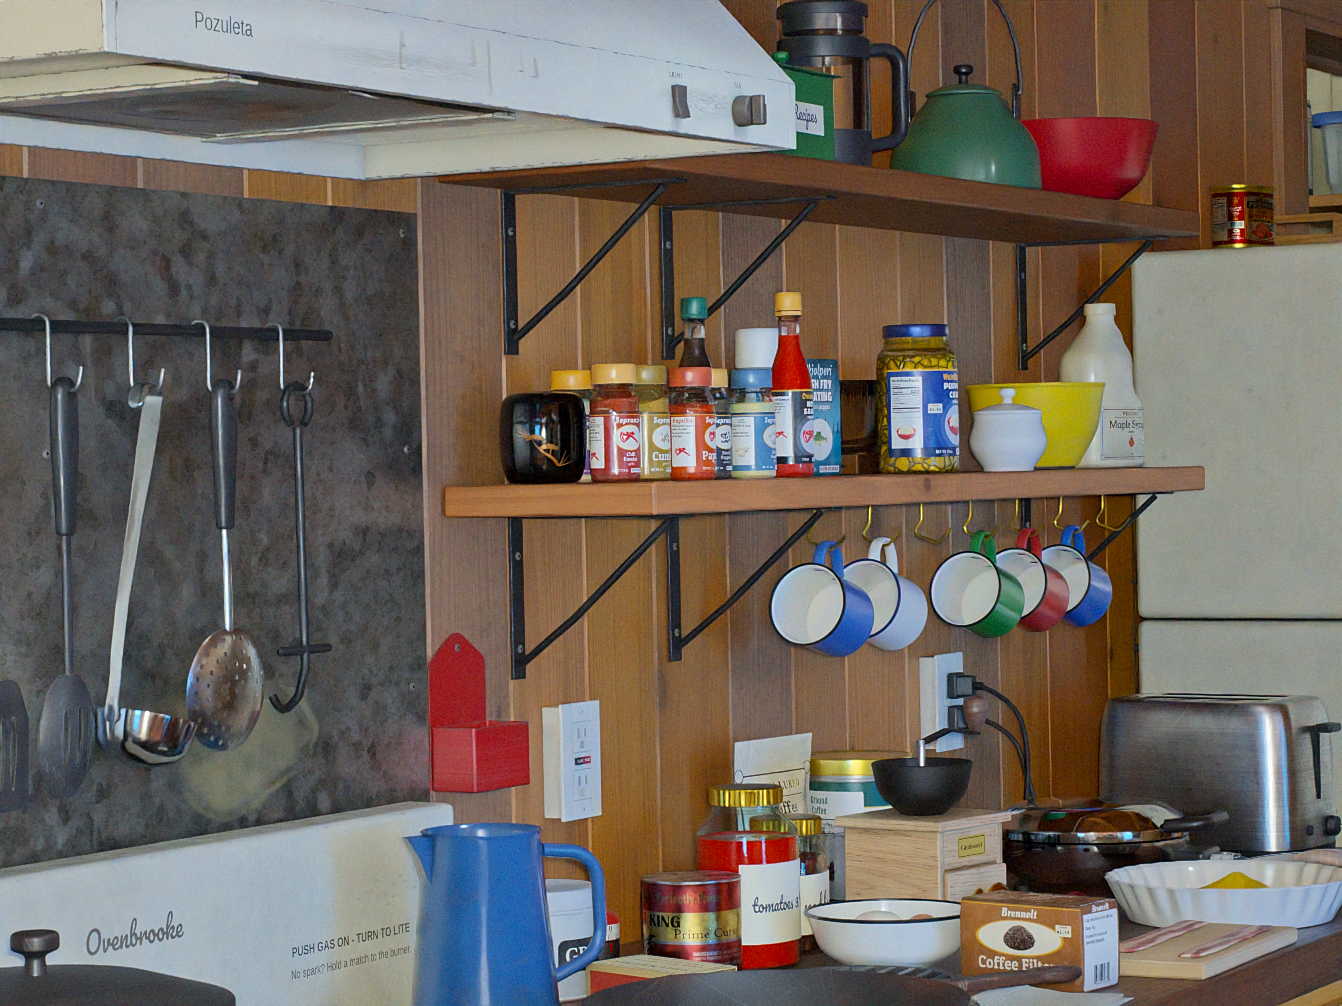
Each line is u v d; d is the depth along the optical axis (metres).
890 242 4.061
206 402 2.939
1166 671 4.412
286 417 2.927
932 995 2.845
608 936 3.271
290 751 3.035
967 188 3.698
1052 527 4.447
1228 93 4.994
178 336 2.908
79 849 2.791
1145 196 4.724
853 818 3.486
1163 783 4.121
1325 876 3.645
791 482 3.351
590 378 3.318
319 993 2.934
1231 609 4.365
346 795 3.106
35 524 2.750
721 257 3.717
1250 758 4.059
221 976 2.820
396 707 3.174
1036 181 3.904
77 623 2.792
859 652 3.980
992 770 4.282
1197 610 4.389
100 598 2.817
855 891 3.495
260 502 3.002
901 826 3.449
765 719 3.787
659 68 2.724
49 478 2.765
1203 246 4.904
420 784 3.206
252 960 2.855
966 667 4.222
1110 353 4.187
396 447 3.179
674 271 3.629
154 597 2.876
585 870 3.463
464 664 3.272
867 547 4.001
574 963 2.946
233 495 2.858
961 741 4.149
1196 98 4.888
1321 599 4.304
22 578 2.736
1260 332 4.337
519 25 2.567
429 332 3.238
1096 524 4.568
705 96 2.786
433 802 3.118
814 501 3.391
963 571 3.952
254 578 2.994
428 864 2.884
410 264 3.202
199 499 2.929
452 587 3.265
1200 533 4.384
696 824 3.654
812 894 3.393
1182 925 3.406
